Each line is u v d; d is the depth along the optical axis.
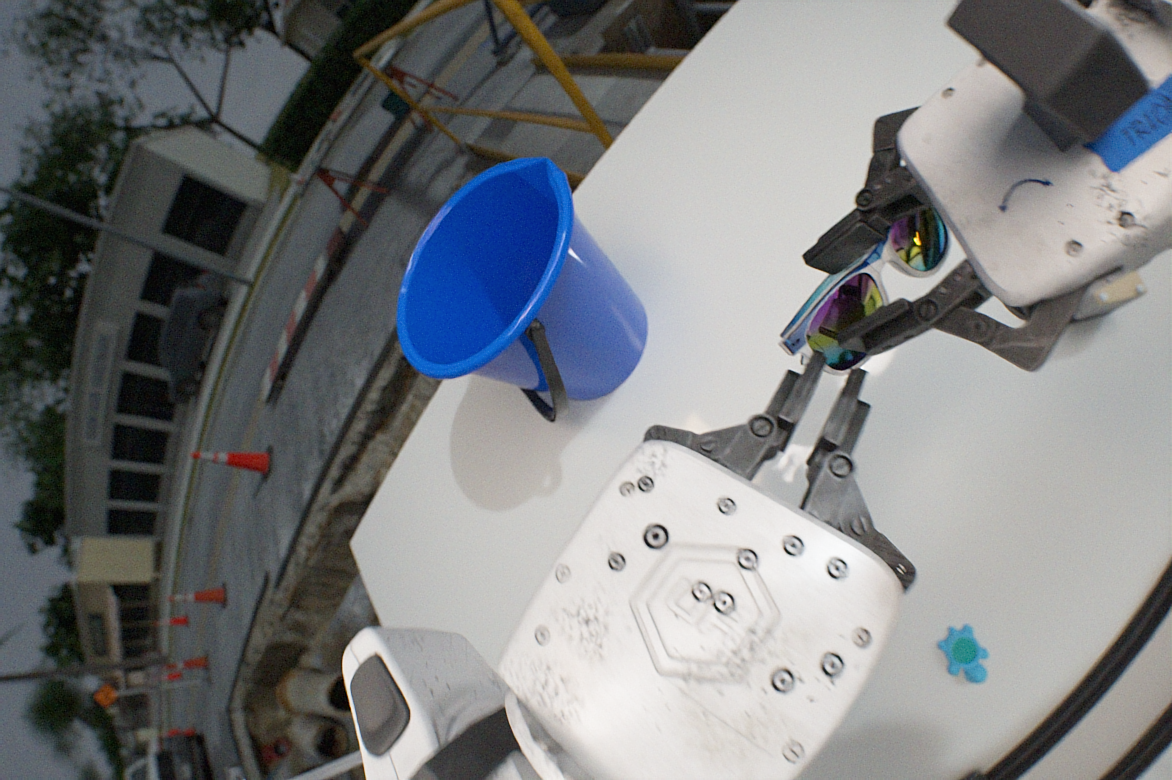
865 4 0.442
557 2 2.412
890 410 0.361
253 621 3.589
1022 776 0.179
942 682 0.261
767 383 0.444
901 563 0.097
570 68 2.185
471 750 0.079
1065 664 0.195
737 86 0.556
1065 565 0.222
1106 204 0.056
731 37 0.587
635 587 0.101
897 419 0.354
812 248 0.174
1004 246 0.089
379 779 0.077
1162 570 0.156
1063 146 0.062
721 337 0.489
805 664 0.077
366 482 2.891
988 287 0.098
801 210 0.460
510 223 0.488
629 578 0.103
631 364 0.531
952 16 0.056
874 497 0.352
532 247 0.538
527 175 0.390
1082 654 0.187
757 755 0.068
